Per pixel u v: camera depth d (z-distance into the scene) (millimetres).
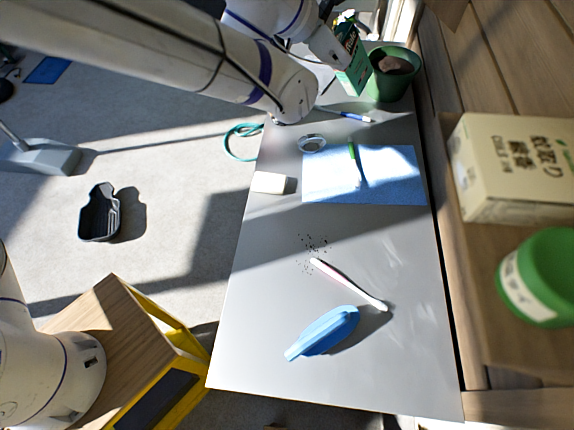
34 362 509
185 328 1253
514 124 362
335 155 847
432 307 624
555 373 281
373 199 765
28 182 1862
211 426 1185
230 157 1921
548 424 353
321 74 1038
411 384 552
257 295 646
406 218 738
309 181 801
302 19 592
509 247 334
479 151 341
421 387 550
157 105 2217
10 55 2487
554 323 272
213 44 360
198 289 1478
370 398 542
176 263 1553
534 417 375
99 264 1561
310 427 1175
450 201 382
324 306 631
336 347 588
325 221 739
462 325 588
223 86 419
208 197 1768
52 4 250
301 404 1216
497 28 561
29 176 1887
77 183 1848
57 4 252
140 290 1482
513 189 312
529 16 474
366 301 634
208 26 368
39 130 2107
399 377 559
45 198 1794
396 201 760
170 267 1542
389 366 569
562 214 319
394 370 565
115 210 1732
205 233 1642
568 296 246
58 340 601
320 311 625
